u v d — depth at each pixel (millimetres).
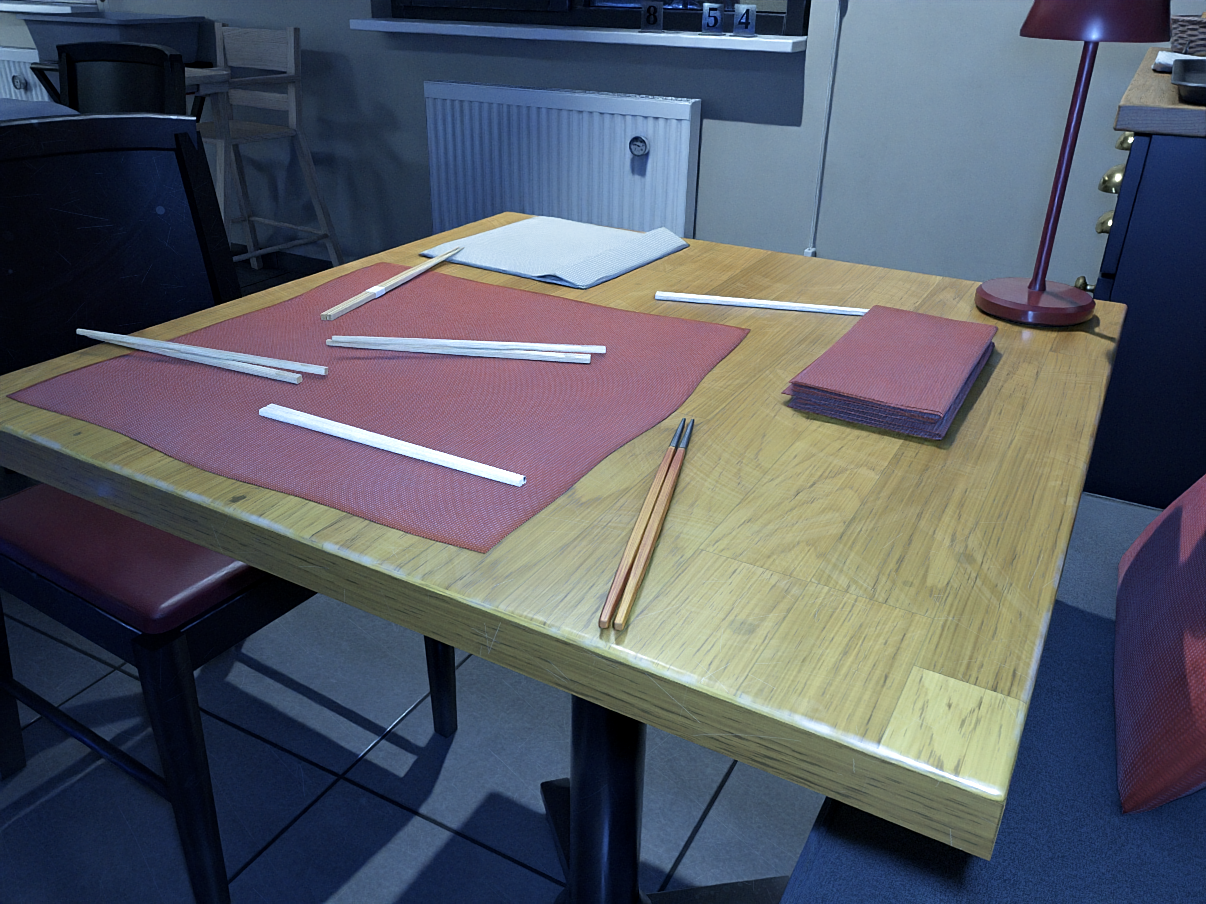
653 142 2623
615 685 434
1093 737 804
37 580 1051
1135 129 1067
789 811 1315
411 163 3158
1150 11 725
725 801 1330
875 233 2525
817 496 557
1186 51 1746
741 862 1239
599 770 936
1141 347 1146
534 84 2837
